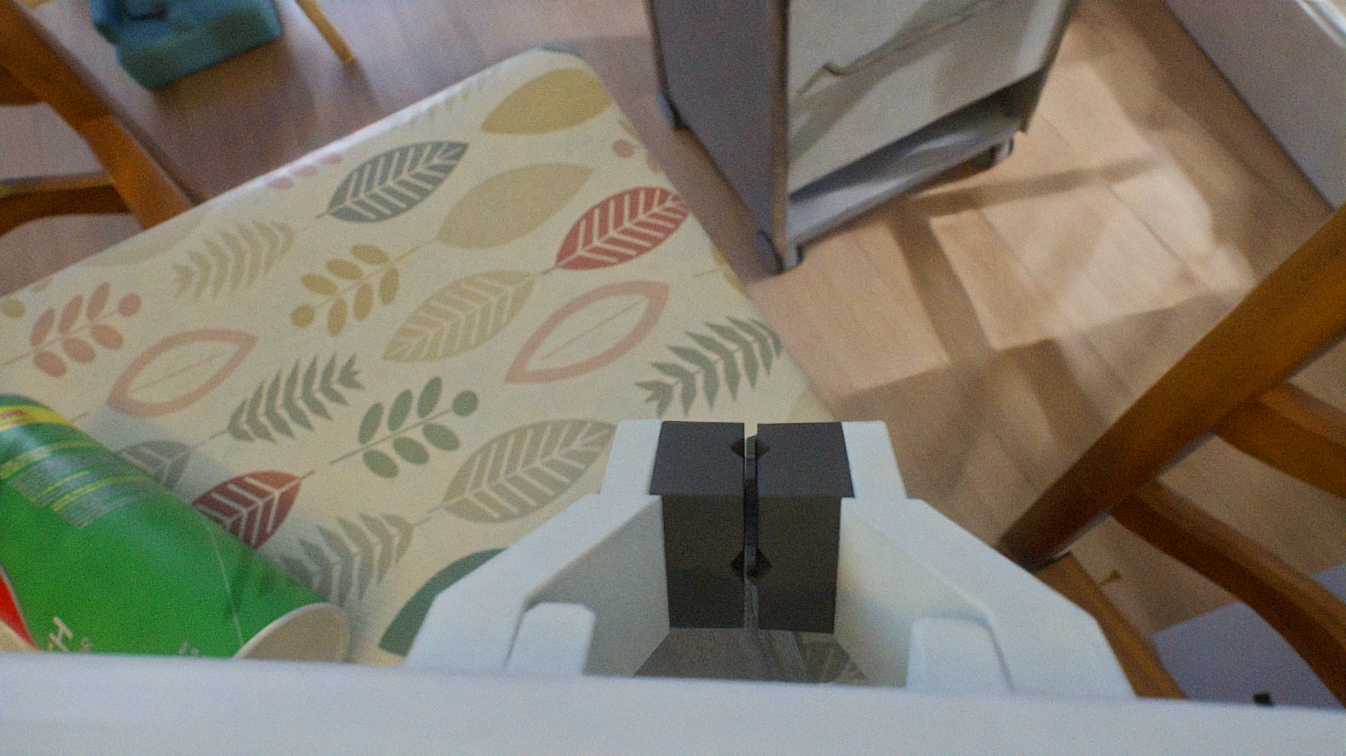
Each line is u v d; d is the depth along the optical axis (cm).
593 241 39.2
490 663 6.2
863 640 8.2
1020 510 106.8
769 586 8.6
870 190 118.8
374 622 32.4
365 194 42.5
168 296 41.1
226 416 37.7
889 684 7.9
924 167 119.4
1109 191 126.9
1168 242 121.6
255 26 163.3
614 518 7.8
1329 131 117.1
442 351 37.7
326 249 41.2
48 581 27.9
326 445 36.3
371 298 39.6
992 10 96.7
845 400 116.9
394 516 34.4
